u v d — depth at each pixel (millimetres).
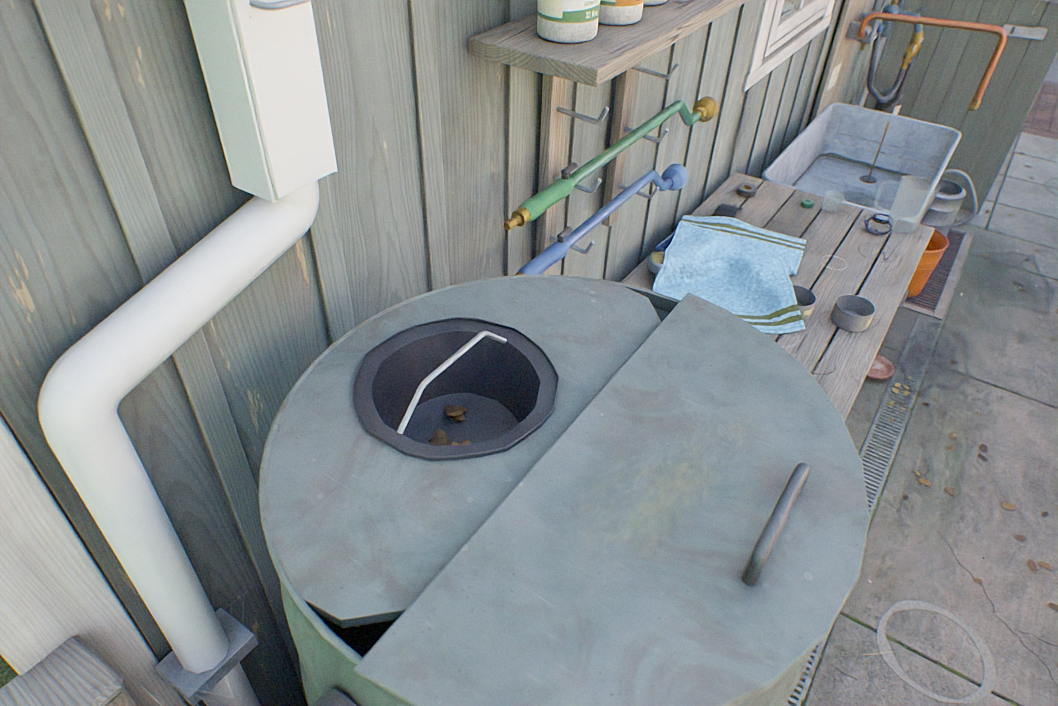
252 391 864
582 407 721
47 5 524
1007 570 2096
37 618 720
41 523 683
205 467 847
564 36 907
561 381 751
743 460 656
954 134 2578
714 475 641
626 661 507
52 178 581
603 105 1347
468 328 816
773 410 707
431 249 1046
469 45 932
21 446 655
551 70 882
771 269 1678
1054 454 2457
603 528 594
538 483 629
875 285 1727
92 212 619
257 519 951
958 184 3726
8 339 600
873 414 2587
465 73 970
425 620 527
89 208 615
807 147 2643
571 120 1264
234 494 894
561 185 1147
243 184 695
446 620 528
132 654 852
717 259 1736
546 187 1142
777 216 1979
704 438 676
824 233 1913
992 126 3503
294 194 706
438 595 543
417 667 500
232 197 733
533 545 580
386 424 766
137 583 755
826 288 1712
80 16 545
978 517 2242
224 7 572
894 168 2763
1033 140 4547
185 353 748
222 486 879
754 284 1661
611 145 1404
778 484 635
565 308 850
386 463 658
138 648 857
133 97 610
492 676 496
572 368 767
